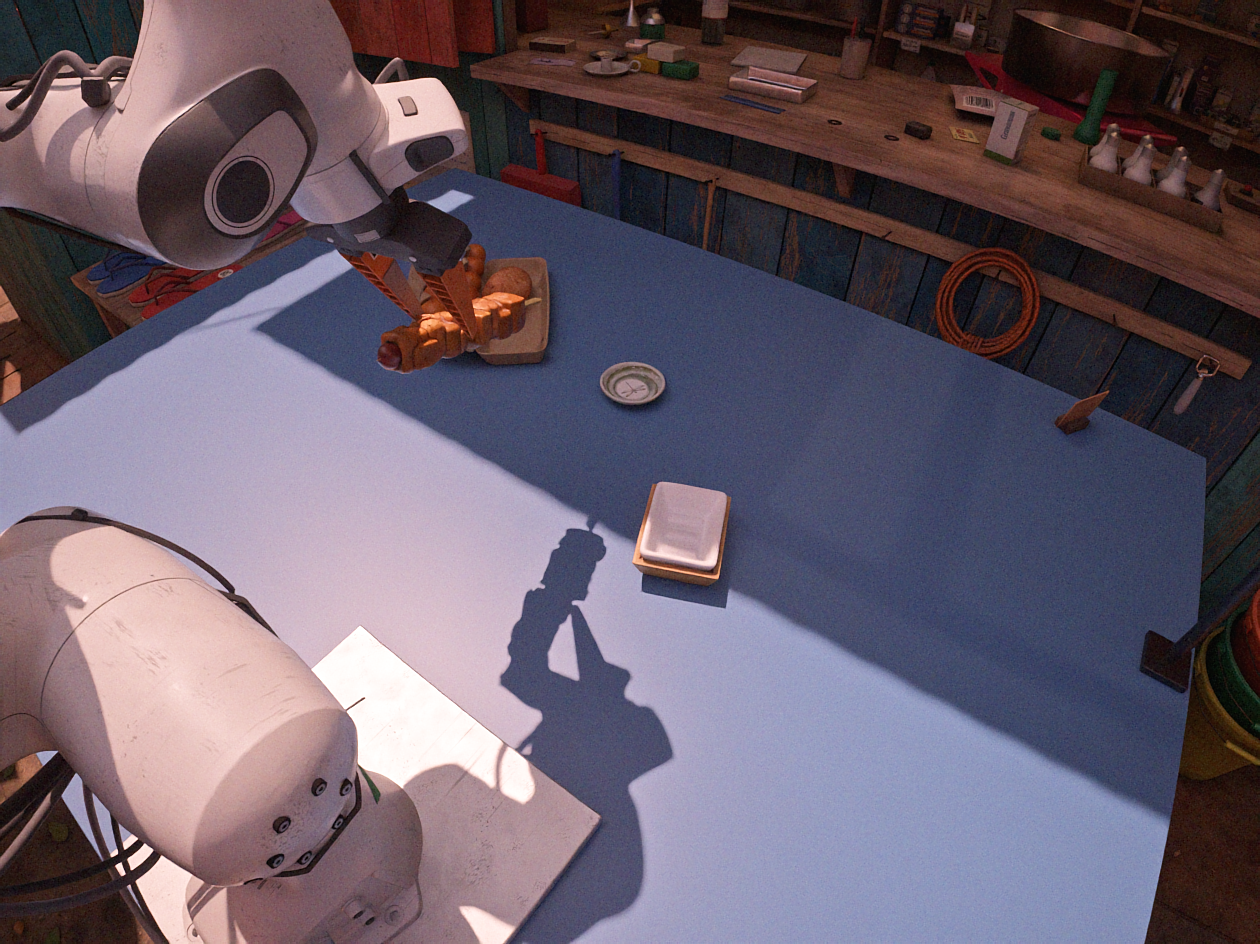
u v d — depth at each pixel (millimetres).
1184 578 781
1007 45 1822
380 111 394
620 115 1588
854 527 837
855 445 941
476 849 554
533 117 1737
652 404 991
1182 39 2134
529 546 807
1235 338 1078
